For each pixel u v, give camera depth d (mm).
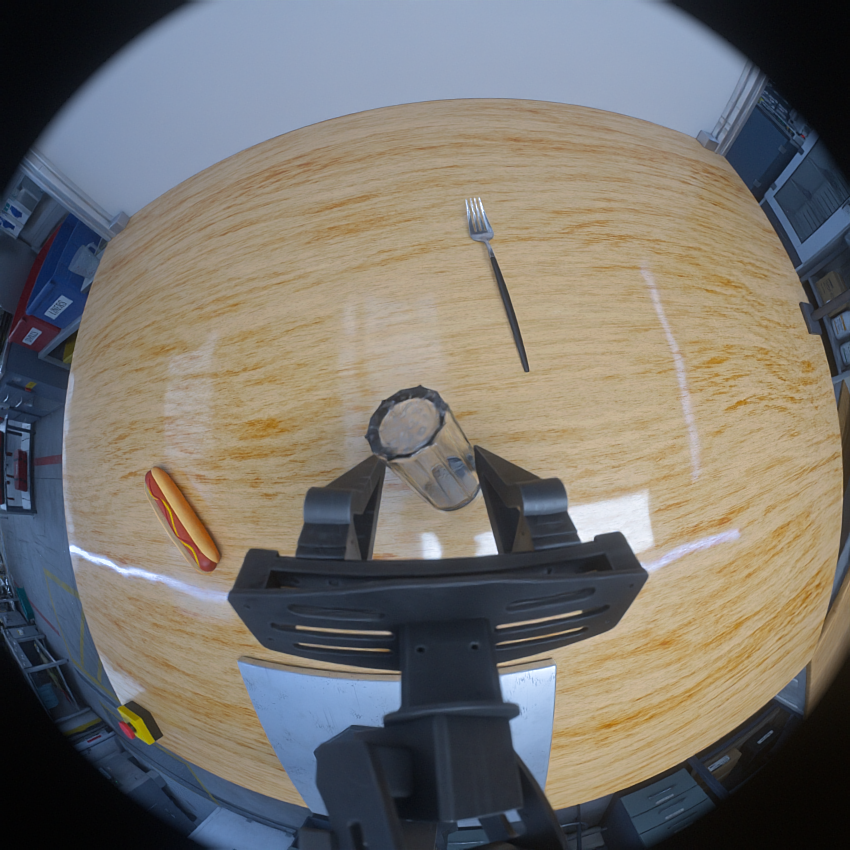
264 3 117
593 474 292
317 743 245
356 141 395
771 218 1172
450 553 292
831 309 212
